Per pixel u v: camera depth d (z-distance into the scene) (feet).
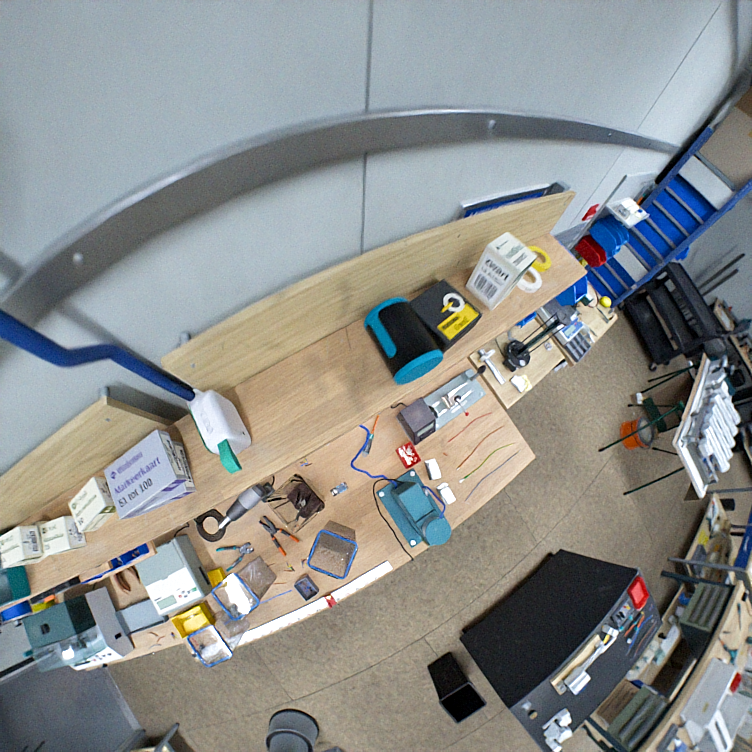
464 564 5.605
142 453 1.023
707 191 2.225
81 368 0.799
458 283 1.683
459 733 3.574
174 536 3.122
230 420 1.100
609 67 0.696
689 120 1.527
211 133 0.509
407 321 1.234
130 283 0.713
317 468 3.707
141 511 0.995
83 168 0.366
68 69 0.191
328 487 3.613
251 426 1.297
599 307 5.107
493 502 6.201
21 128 0.205
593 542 5.640
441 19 0.435
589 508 6.039
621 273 4.855
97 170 0.395
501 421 4.037
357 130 0.663
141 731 2.799
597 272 5.470
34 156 0.263
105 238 0.500
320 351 1.464
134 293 0.753
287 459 1.245
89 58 0.201
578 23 0.467
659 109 1.153
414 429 3.540
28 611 1.939
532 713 2.094
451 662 4.259
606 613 2.720
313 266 1.219
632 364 7.948
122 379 1.012
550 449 6.731
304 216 0.943
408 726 3.750
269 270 1.083
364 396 1.378
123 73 0.267
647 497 6.039
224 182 0.602
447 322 1.388
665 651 3.333
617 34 0.506
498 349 4.526
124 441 1.113
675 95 1.014
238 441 1.087
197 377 1.111
